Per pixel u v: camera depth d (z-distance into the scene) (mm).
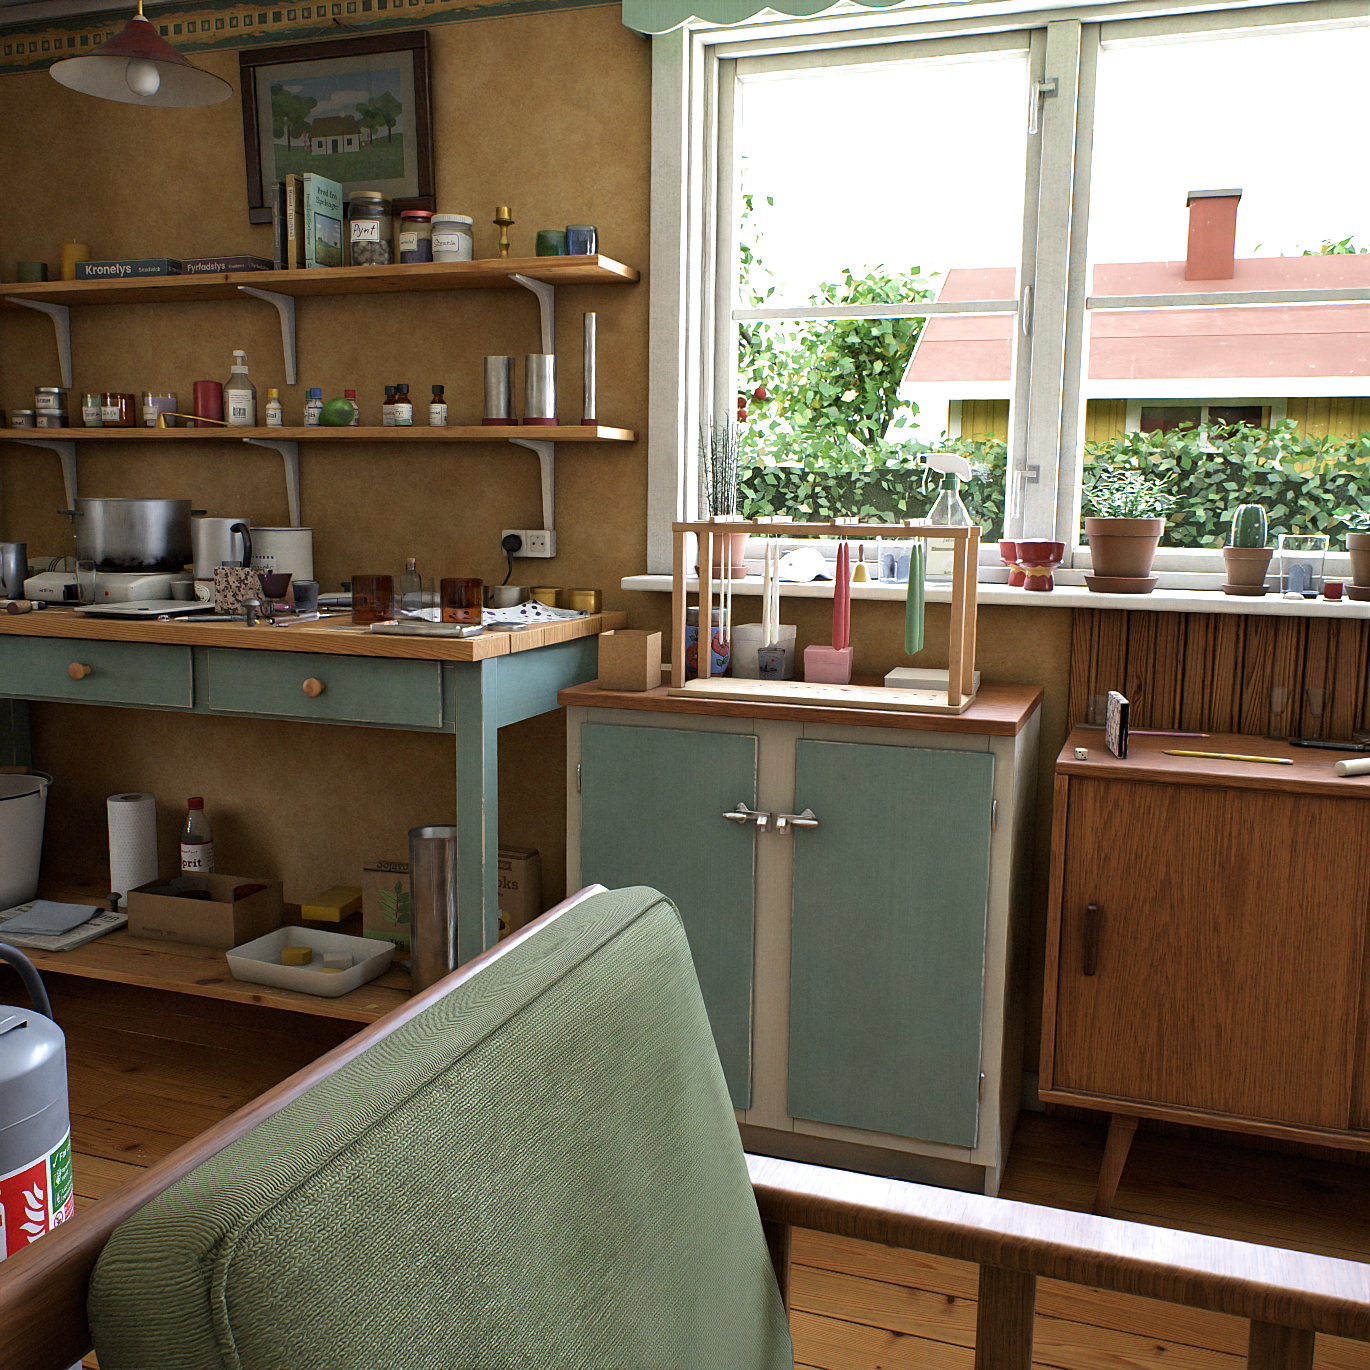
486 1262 731
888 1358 1810
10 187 3090
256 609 2478
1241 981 2015
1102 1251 1028
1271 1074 2018
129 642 2372
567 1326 795
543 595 2633
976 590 2207
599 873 2336
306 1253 612
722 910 2267
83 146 3009
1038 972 2523
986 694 2320
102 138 2989
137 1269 581
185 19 2879
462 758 2186
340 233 2750
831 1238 2101
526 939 979
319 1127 669
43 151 3047
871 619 2545
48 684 2445
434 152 2725
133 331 3026
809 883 2209
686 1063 1001
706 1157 995
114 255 3018
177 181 2938
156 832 3185
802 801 2196
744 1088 2295
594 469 2695
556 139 2635
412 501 2843
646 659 2294
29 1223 1280
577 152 2624
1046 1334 1867
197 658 2338
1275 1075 2016
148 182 2963
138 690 2377
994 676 2482
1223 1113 2043
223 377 2962
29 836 2899
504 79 2655
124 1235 599
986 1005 2146
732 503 2550
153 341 3012
